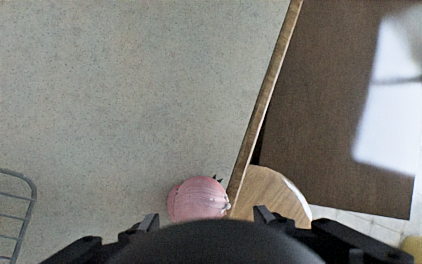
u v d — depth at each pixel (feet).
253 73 1.129
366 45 3.527
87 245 0.505
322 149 3.245
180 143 1.015
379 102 3.580
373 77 3.555
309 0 3.233
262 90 1.142
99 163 0.918
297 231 0.555
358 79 3.465
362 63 3.495
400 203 3.670
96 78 0.922
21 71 0.849
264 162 2.973
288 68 3.110
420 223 6.011
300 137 3.143
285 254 0.224
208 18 1.066
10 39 0.840
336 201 3.295
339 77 3.361
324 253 0.523
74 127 0.896
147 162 0.972
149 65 0.984
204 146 1.047
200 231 0.250
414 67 3.835
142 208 0.962
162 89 0.997
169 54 1.010
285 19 1.191
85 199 0.901
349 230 0.491
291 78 3.121
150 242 0.254
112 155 0.933
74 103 0.897
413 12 3.863
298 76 3.154
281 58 1.176
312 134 3.201
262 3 1.151
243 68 1.114
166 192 0.992
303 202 2.372
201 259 0.197
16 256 0.783
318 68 3.255
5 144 0.829
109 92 0.935
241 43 1.113
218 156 1.066
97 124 0.919
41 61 0.868
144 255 0.228
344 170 3.350
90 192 0.907
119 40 0.951
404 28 3.786
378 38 3.605
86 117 0.909
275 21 1.171
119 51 0.950
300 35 3.177
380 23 3.626
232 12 1.103
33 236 0.848
